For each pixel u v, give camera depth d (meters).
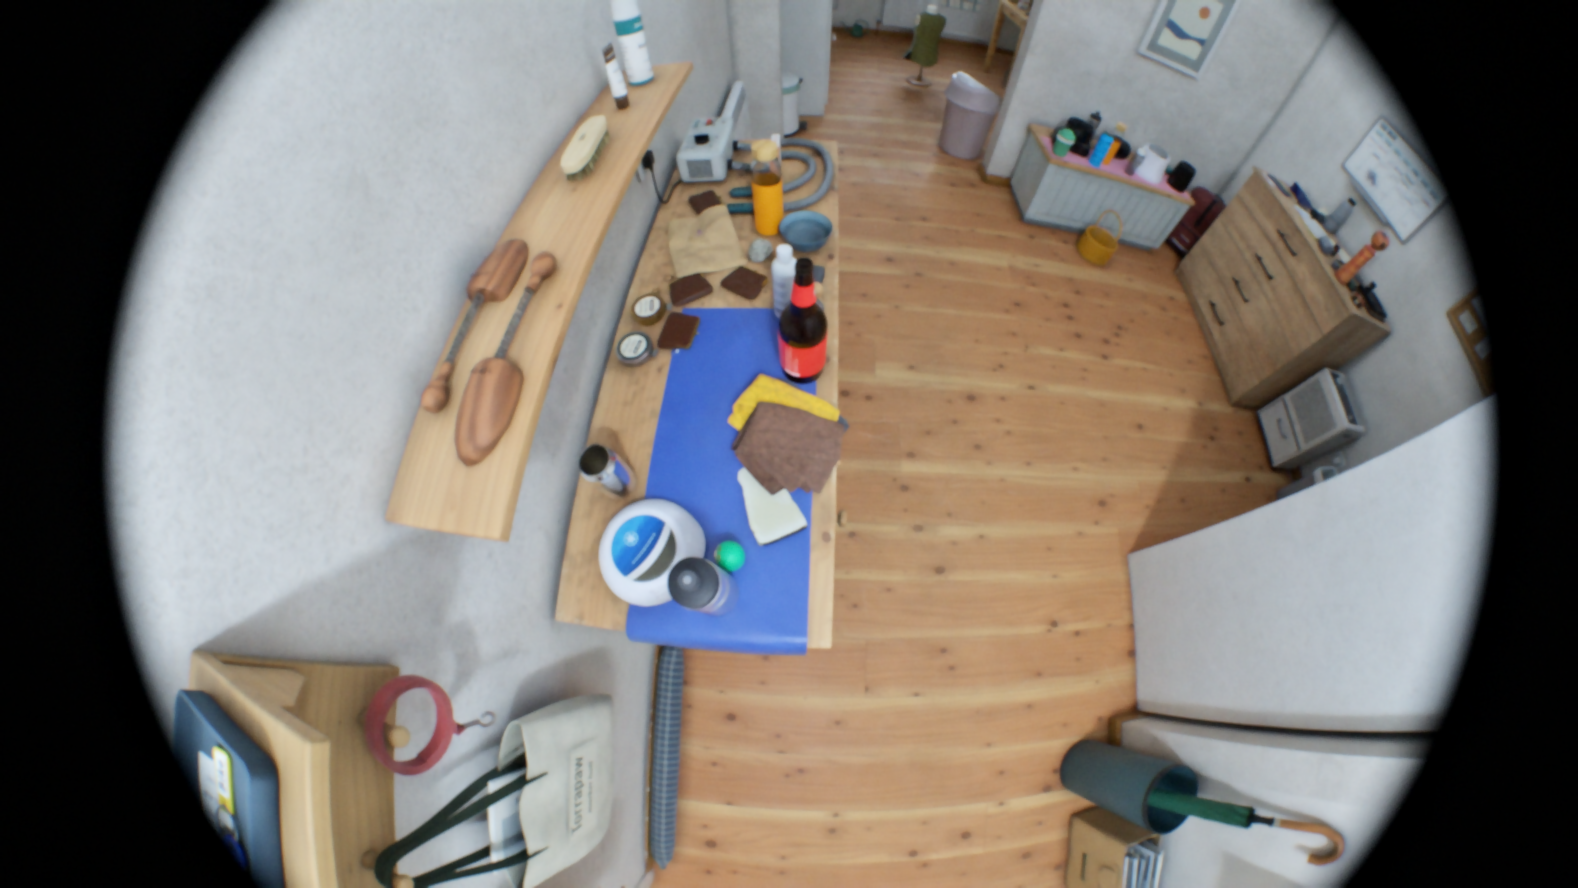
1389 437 0.981
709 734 1.239
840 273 1.941
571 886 0.604
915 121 2.544
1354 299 0.939
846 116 2.543
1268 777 0.552
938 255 2.002
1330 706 0.509
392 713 0.315
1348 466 1.214
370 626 0.323
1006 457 1.602
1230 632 0.894
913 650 1.345
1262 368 1.472
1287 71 1.031
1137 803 0.770
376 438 0.346
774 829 1.119
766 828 1.120
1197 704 0.951
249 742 0.108
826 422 0.781
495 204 0.487
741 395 0.801
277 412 0.226
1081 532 1.487
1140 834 0.822
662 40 0.905
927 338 1.805
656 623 0.685
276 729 0.121
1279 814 0.477
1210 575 1.015
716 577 0.541
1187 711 0.983
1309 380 1.320
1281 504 0.780
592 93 0.659
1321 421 1.252
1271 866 0.425
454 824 0.311
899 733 1.242
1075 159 1.723
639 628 0.682
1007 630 1.361
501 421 0.386
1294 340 1.266
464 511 0.362
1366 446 1.111
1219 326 1.740
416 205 0.351
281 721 0.125
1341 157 0.974
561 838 0.478
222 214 0.140
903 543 1.481
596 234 0.500
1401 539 0.422
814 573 0.726
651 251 1.010
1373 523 0.499
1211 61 1.206
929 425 1.650
